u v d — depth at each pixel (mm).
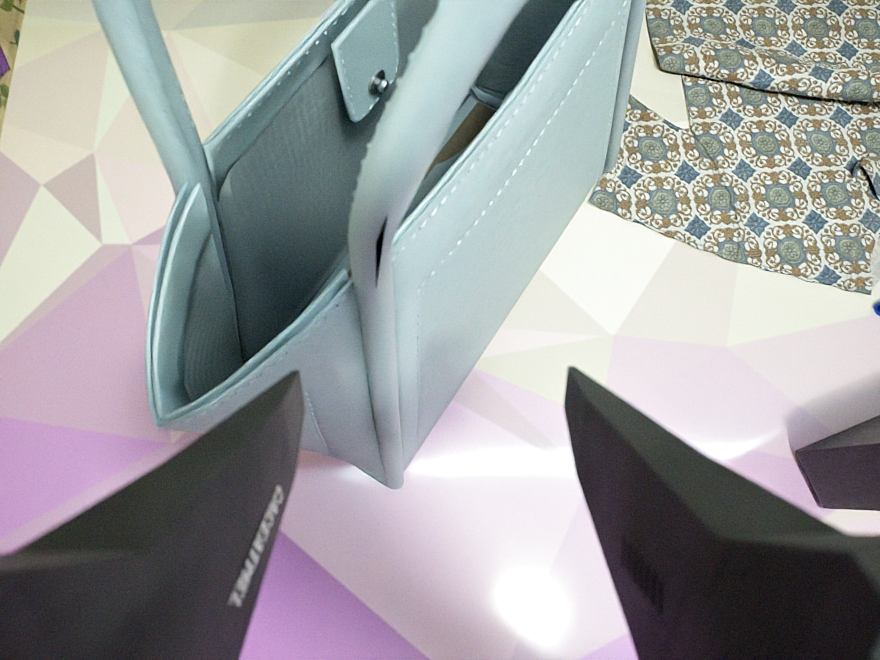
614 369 426
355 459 337
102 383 414
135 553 67
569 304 438
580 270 445
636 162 468
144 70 153
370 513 396
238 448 93
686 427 416
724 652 72
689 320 437
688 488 82
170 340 201
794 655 60
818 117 484
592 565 391
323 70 242
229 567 91
